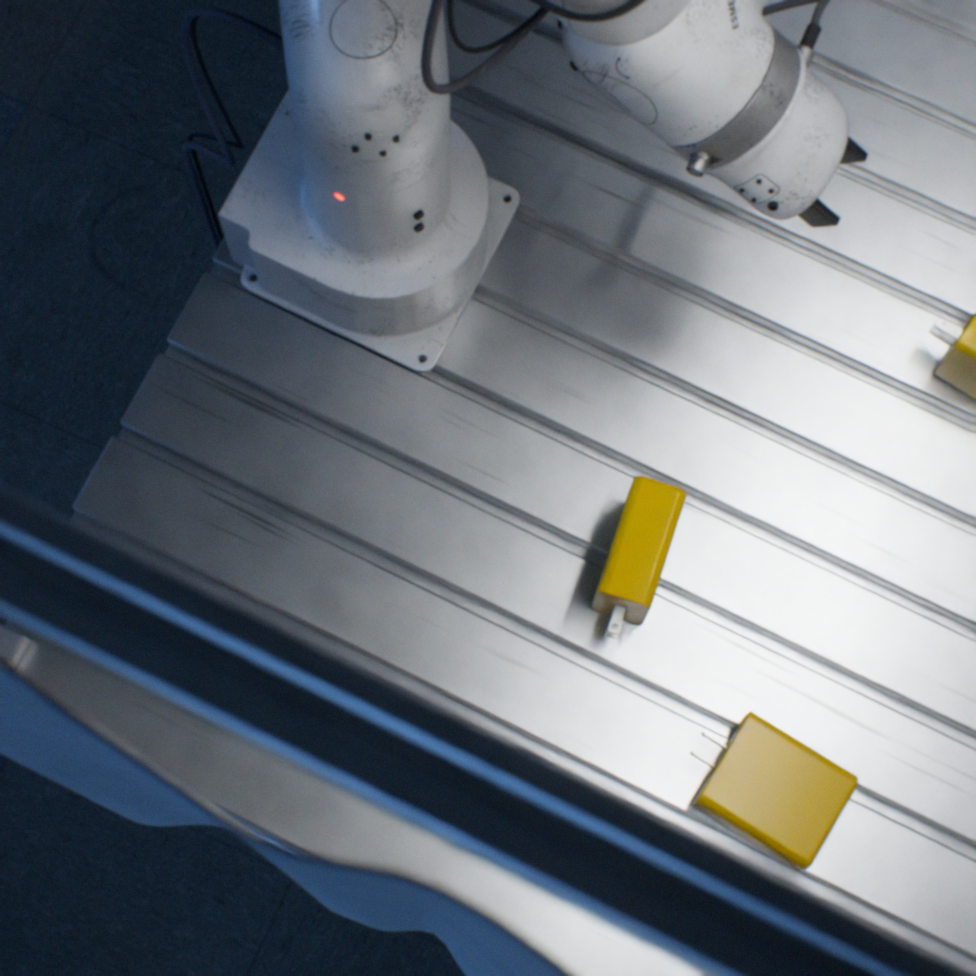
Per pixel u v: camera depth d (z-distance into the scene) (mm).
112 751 586
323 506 1174
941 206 1225
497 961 571
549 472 1180
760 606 1162
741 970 338
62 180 2117
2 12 2164
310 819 1130
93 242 2101
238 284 1220
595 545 1170
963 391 1189
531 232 1217
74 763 747
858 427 1188
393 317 1160
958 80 1244
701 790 1114
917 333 1203
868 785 1137
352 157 986
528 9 1254
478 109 1237
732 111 970
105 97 2141
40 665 1150
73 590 358
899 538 1172
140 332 2077
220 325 1201
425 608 1160
